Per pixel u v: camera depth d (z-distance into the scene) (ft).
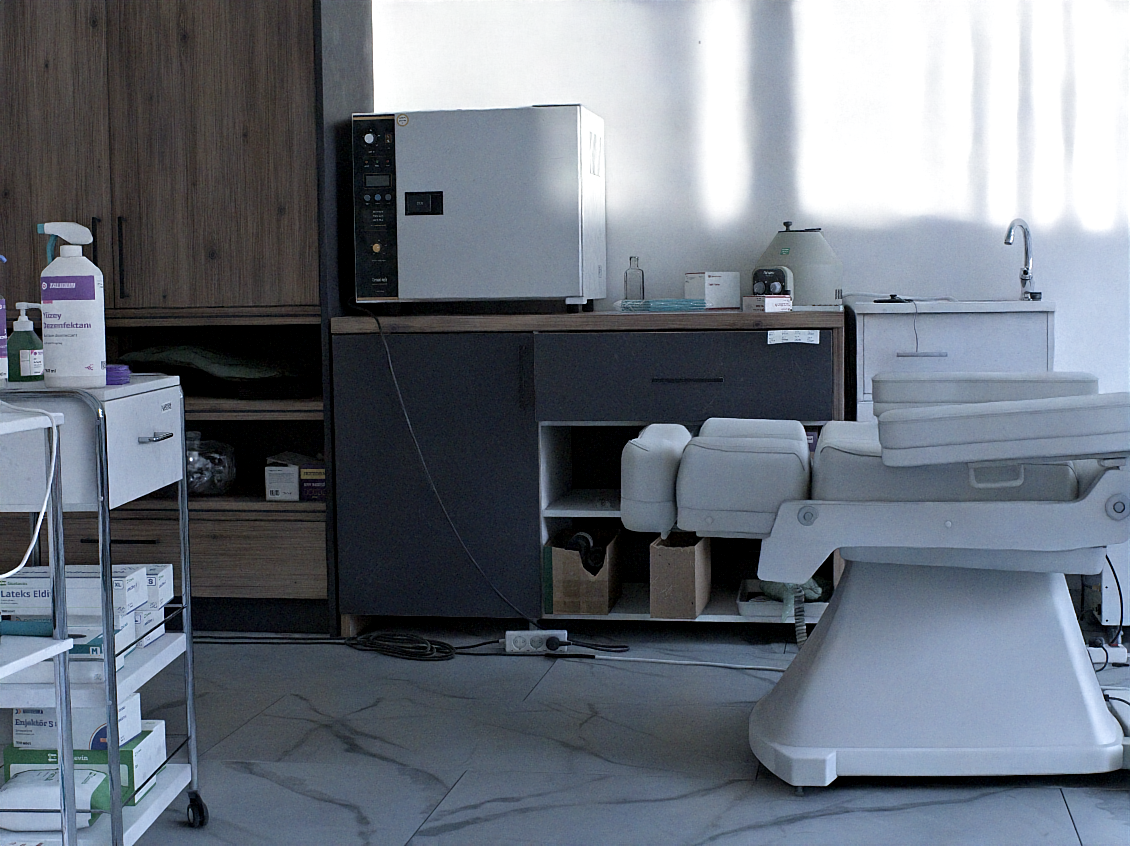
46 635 8.245
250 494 16.943
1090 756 10.945
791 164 16.847
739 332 15.104
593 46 17.084
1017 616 11.200
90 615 9.650
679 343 15.203
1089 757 10.946
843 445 10.845
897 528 10.609
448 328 15.755
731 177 16.957
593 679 14.389
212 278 16.184
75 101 16.276
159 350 16.700
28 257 16.488
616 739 12.473
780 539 10.748
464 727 12.877
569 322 15.559
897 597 11.321
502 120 15.743
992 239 16.576
